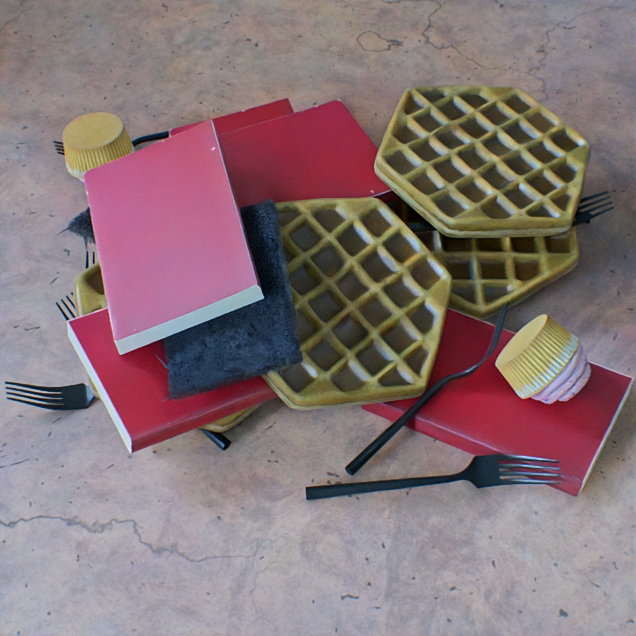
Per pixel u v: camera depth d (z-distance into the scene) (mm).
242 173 1128
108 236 1072
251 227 1058
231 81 1351
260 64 1370
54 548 980
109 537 987
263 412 1067
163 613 945
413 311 1074
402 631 938
